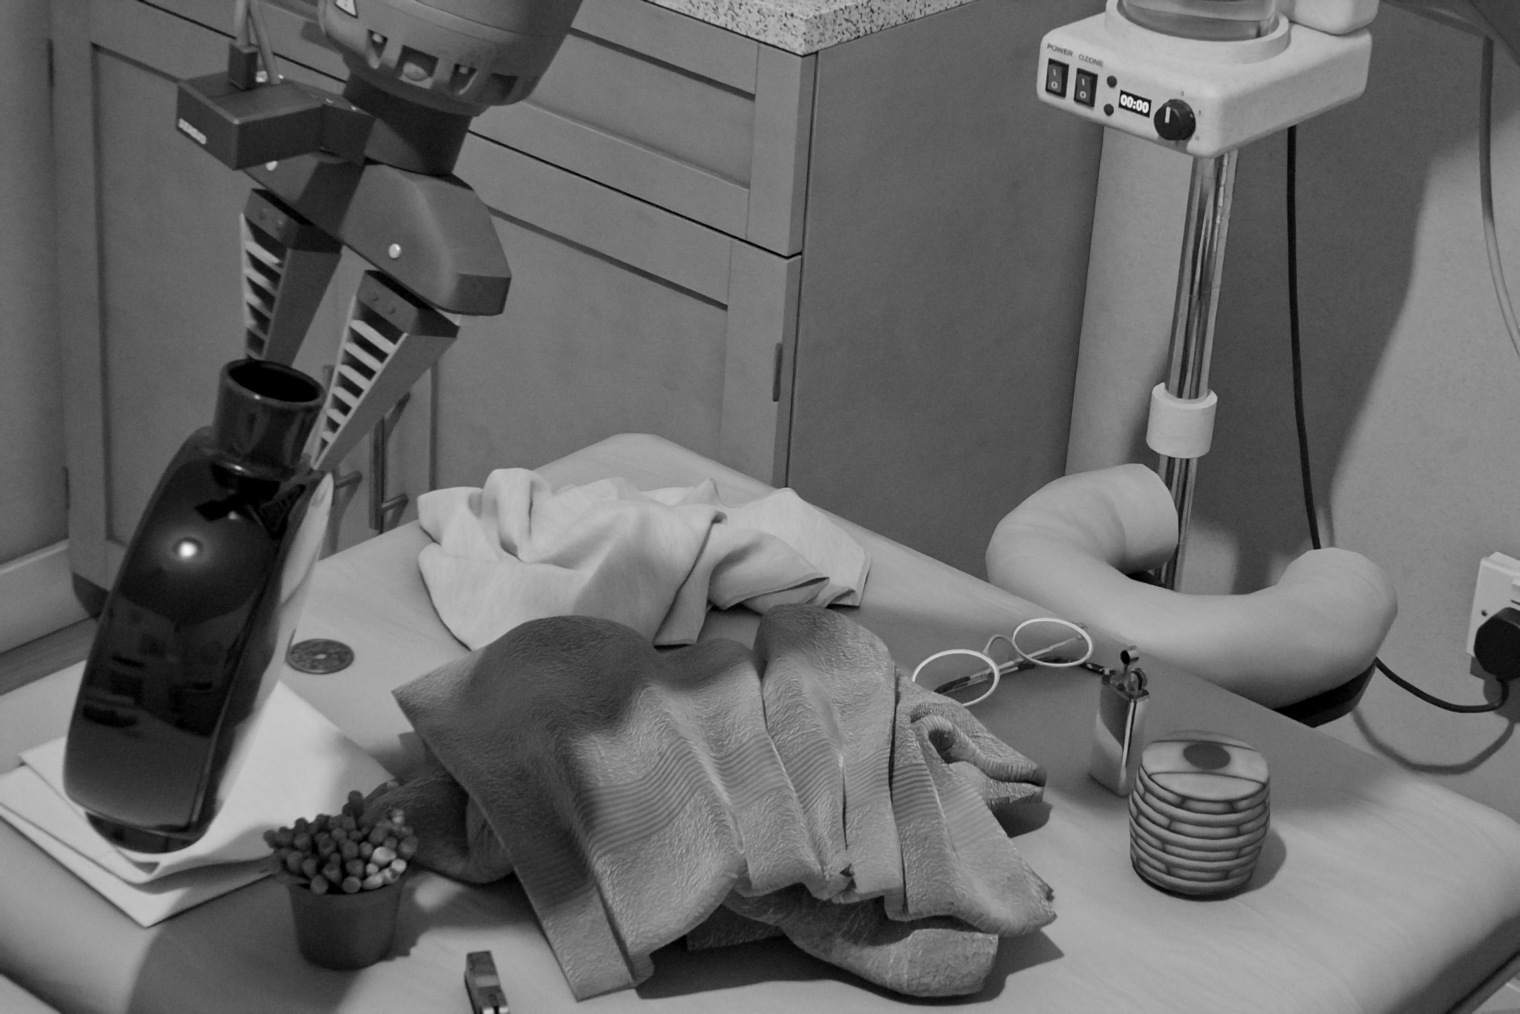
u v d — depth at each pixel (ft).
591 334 8.400
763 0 7.667
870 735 5.415
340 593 6.248
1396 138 8.268
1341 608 6.711
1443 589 8.604
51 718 5.748
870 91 7.893
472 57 4.283
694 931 5.257
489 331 8.639
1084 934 5.450
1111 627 6.578
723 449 8.192
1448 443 8.453
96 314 9.652
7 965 5.256
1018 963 5.356
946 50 8.094
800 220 7.848
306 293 4.576
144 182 9.359
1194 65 7.039
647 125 8.046
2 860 5.351
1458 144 8.161
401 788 5.446
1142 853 5.572
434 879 5.413
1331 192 8.439
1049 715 6.089
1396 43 8.183
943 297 8.461
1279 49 7.152
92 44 9.288
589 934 5.236
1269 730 6.117
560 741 5.310
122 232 9.495
